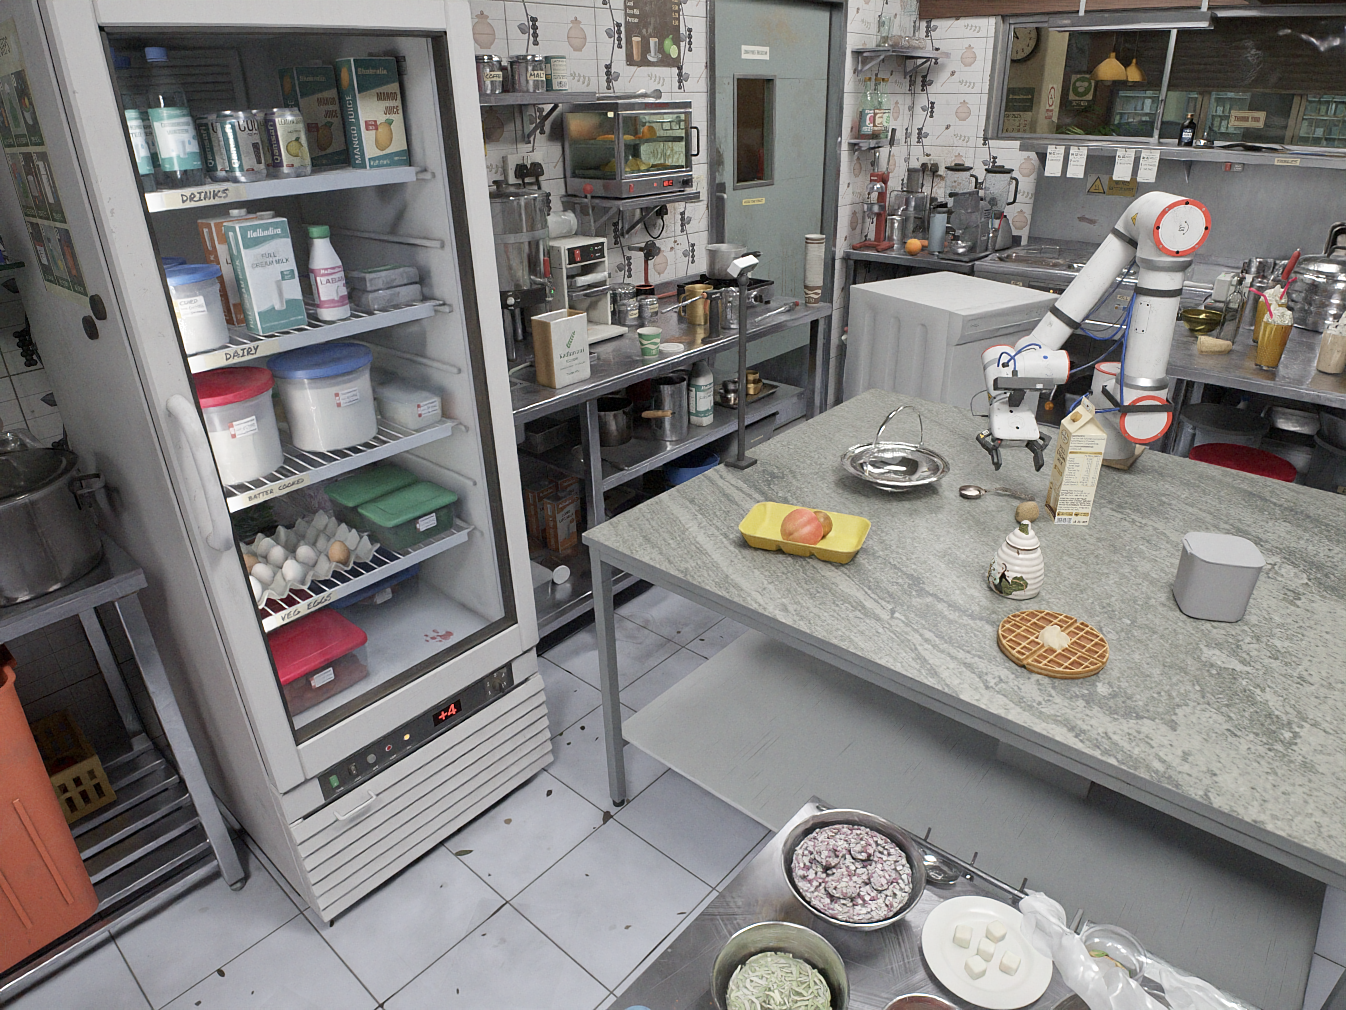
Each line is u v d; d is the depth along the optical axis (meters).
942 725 2.003
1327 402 2.143
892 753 1.922
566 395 2.243
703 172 3.354
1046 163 3.813
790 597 1.510
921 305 3.257
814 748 1.944
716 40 3.270
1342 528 1.693
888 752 1.925
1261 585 1.502
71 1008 1.589
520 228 2.371
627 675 2.574
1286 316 2.234
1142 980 1.024
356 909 1.819
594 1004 1.615
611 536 1.737
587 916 1.800
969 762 1.887
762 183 3.745
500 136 2.590
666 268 3.349
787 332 4.253
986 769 1.865
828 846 1.147
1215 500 1.827
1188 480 1.926
